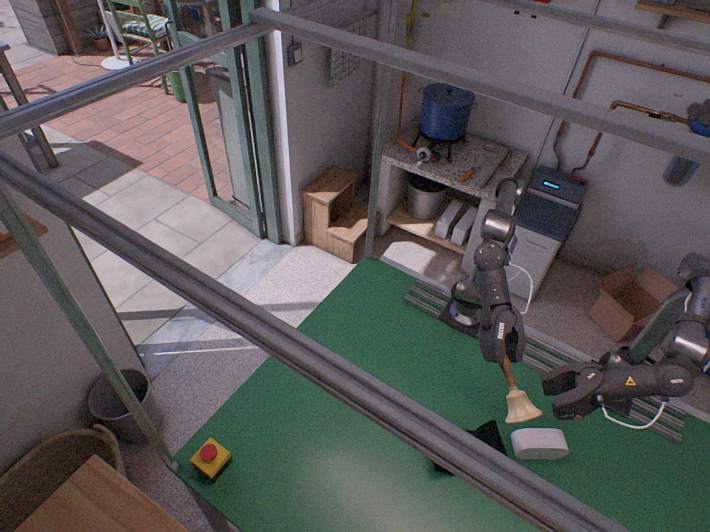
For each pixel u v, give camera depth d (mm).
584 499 1132
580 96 2194
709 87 1913
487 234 1053
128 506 915
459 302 1432
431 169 2332
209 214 2914
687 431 1273
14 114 513
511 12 2134
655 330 1142
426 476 1151
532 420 1272
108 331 1724
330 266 2643
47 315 1468
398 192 2753
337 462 1164
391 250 2764
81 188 3033
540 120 2362
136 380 1856
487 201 2273
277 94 2082
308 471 1145
